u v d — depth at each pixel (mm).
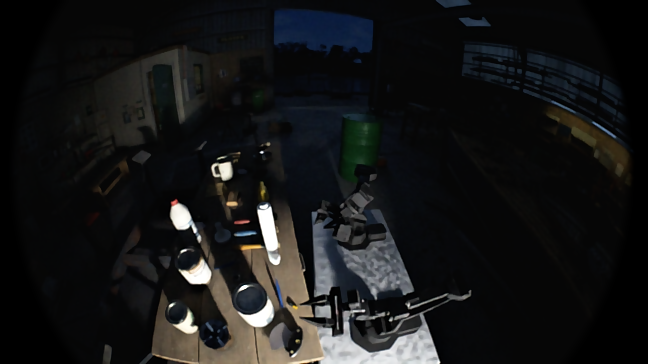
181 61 3467
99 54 2289
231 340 390
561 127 3253
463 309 1042
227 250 727
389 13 6330
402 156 3644
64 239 901
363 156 2553
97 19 1652
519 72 4811
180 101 3801
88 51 1871
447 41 7297
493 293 1075
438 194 2518
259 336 435
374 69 7752
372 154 2569
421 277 1403
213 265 649
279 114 6387
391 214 2167
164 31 4504
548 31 2000
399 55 7434
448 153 2191
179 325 344
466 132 1836
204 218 855
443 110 4370
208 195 1044
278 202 1038
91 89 2398
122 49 3484
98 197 1618
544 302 391
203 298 514
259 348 399
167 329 364
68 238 964
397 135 4822
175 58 3247
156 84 2818
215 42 5499
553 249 441
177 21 4489
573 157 2166
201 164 1801
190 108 4340
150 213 1610
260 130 4808
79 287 604
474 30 5636
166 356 277
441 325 975
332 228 679
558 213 1046
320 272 870
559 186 985
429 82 8191
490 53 6050
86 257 946
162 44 4762
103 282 850
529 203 766
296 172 2970
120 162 2186
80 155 2047
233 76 6187
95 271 888
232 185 1161
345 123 2504
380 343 540
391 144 4198
